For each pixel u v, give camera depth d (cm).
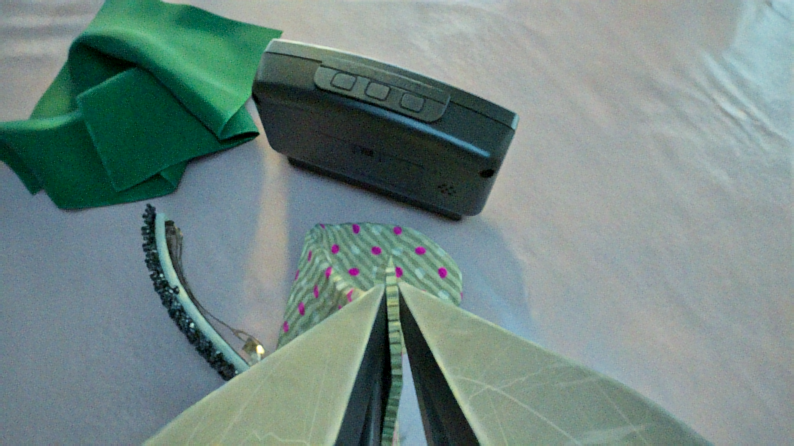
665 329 23.4
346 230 24.0
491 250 24.8
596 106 28.8
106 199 25.0
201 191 25.5
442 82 20.5
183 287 21.8
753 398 22.1
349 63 20.6
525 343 6.8
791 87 30.4
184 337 22.4
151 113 25.7
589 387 5.4
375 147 21.2
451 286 23.5
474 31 30.9
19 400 20.8
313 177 26.1
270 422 5.1
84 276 23.4
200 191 25.5
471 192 21.7
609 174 26.9
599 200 26.2
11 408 20.7
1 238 24.0
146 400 21.2
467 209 23.1
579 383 5.5
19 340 21.9
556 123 28.2
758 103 29.6
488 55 30.1
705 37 31.8
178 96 25.4
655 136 28.1
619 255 25.0
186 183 25.7
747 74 30.6
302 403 5.5
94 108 24.6
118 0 29.7
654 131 28.3
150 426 20.7
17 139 23.9
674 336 23.3
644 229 25.6
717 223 26.0
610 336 23.2
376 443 8.4
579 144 27.7
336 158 23.2
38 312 22.5
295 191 25.8
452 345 7.0
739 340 23.3
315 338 7.5
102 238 24.2
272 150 26.7
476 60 29.9
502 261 24.6
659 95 29.4
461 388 5.7
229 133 25.8
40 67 28.6
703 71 30.5
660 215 26.0
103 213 24.8
